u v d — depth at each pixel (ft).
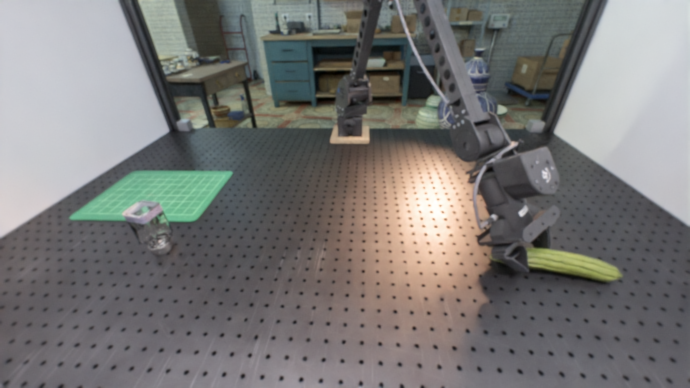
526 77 12.215
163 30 13.177
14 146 1.986
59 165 2.280
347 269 1.619
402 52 13.135
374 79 12.239
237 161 2.799
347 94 2.772
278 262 1.675
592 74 2.689
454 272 1.584
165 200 2.236
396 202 2.159
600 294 1.446
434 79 13.975
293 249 1.763
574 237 1.797
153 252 1.732
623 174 2.347
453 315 1.366
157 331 1.346
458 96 1.606
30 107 2.076
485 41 12.976
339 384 1.160
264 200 2.220
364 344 1.258
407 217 2.003
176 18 12.887
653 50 2.119
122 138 2.865
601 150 2.571
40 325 1.370
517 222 1.499
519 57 12.745
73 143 2.386
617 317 1.339
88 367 1.202
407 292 1.481
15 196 1.997
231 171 2.629
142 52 3.039
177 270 1.641
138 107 3.058
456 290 1.485
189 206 2.160
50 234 1.934
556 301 1.417
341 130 3.104
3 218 1.933
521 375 1.140
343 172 2.567
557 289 1.476
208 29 16.762
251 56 17.508
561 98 3.039
